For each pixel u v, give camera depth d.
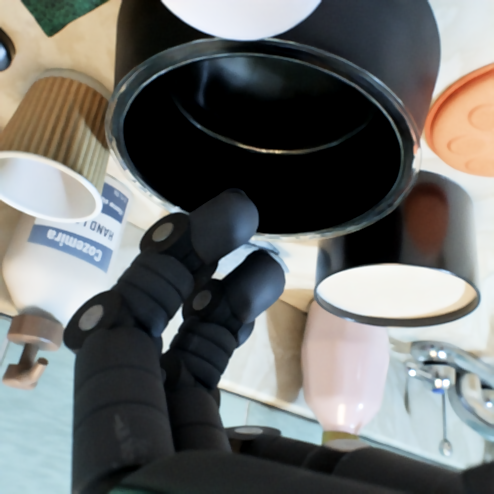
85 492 0.108
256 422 0.466
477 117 0.245
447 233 0.286
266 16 0.136
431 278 0.301
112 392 0.124
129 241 0.409
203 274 0.169
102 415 0.118
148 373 0.134
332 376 0.437
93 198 0.284
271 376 0.475
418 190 0.296
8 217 0.348
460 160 0.276
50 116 0.254
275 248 0.414
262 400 0.472
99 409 0.121
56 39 0.257
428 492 0.100
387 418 0.580
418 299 0.329
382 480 0.111
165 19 0.190
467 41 0.223
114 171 0.354
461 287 0.305
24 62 0.274
